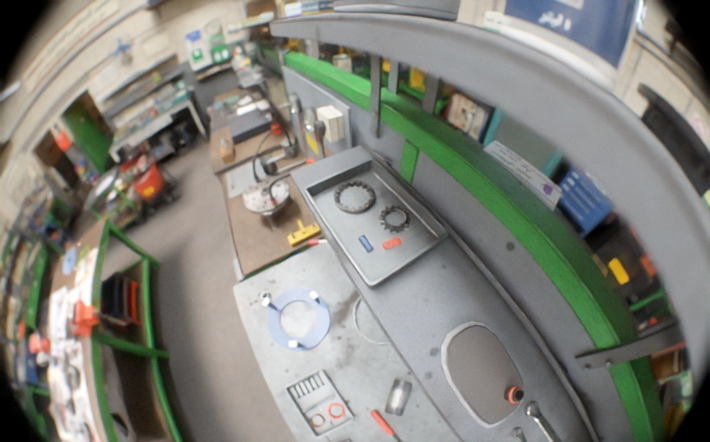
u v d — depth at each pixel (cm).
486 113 187.7
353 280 35.6
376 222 41.6
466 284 34.2
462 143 36.1
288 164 124.2
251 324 70.9
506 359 24.2
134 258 181.9
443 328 30.3
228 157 123.6
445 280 34.9
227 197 110.9
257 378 126.4
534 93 5.4
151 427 71.3
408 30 8.5
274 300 76.5
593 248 133.1
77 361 43.2
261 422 106.8
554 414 18.1
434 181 43.5
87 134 190.9
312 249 88.9
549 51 7.5
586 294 19.0
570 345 22.7
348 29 12.4
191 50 213.6
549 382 21.9
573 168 131.4
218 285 168.5
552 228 24.9
